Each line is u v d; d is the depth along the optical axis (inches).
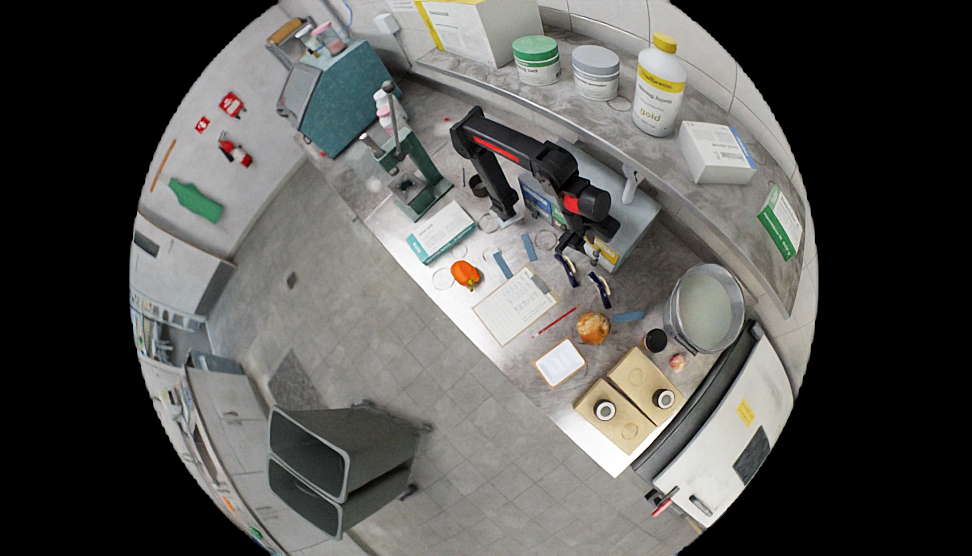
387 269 84.27
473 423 66.80
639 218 28.77
